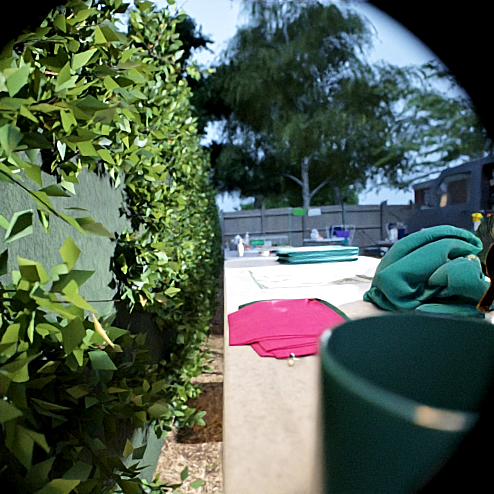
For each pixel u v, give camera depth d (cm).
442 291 36.0
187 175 154.9
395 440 5.2
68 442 33.9
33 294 21.3
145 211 79.0
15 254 34.4
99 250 60.4
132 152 48.9
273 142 1029.8
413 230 514.2
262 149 1078.7
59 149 38.2
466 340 9.8
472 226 363.0
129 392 45.7
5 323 27.1
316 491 8.1
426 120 863.3
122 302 71.1
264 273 97.9
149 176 62.9
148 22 75.0
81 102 29.3
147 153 50.6
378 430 5.6
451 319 10.2
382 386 11.9
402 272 39.8
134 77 49.7
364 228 904.1
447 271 34.8
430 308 36.3
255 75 796.9
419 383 11.3
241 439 17.7
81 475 30.3
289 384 24.4
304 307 40.9
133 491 31.1
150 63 88.3
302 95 917.1
